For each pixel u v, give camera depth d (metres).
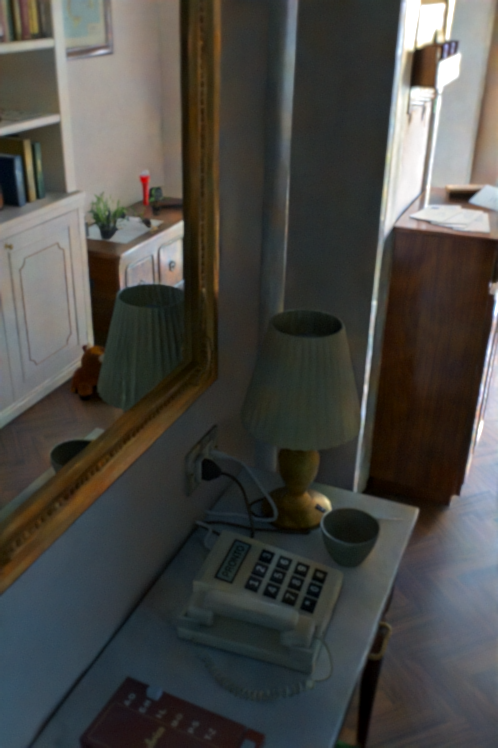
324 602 1.207
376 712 2.026
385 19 1.289
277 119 1.356
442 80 2.397
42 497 0.914
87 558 1.063
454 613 2.349
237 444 1.544
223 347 1.375
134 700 1.044
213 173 1.137
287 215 1.497
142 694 1.053
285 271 1.547
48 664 1.020
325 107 1.385
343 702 1.079
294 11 1.350
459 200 2.752
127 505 1.144
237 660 1.141
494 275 2.430
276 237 1.468
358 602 1.252
